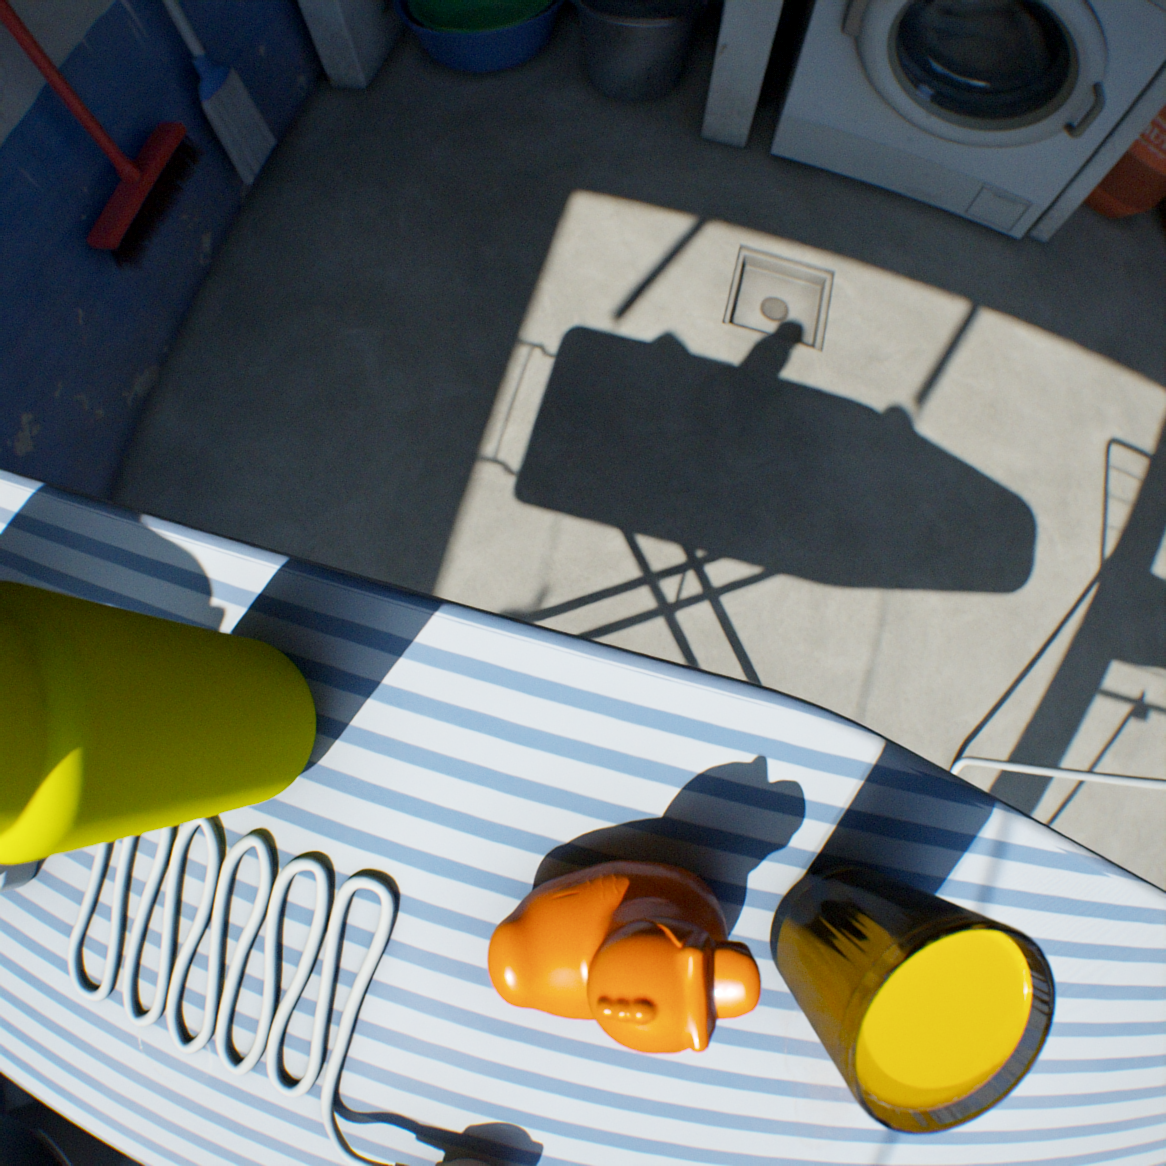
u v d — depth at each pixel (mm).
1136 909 274
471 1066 273
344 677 304
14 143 713
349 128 1375
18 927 283
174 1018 272
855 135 1190
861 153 1231
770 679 1148
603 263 1290
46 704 133
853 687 1142
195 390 1265
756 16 993
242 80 1155
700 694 300
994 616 1157
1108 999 266
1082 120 848
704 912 249
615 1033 201
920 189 1265
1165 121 944
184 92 1017
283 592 311
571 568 1187
